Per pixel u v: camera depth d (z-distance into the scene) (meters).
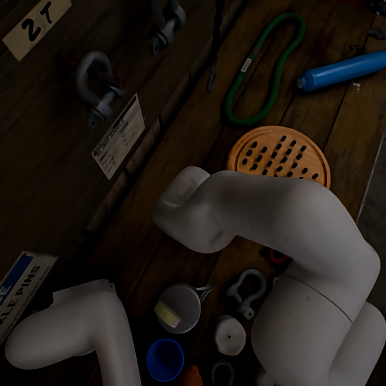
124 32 0.393
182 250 0.696
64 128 0.368
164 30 0.397
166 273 0.677
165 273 0.677
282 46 0.932
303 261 0.261
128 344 0.382
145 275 0.675
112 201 0.729
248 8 0.993
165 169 0.771
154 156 0.785
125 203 0.737
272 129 0.798
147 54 0.482
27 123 0.307
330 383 0.308
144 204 0.736
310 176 0.745
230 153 0.767
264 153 0.767
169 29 0.401
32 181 0.357
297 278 0.277
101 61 0.306
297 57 0.917
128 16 0.385
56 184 0.408
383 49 0.934
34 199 0.377
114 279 0.670
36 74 0.288
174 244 0.701
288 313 0.258
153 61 0.514
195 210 0.340
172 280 0.671
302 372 0.242
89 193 0.517
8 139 0.293
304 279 0.271
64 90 0.336
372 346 0.378
